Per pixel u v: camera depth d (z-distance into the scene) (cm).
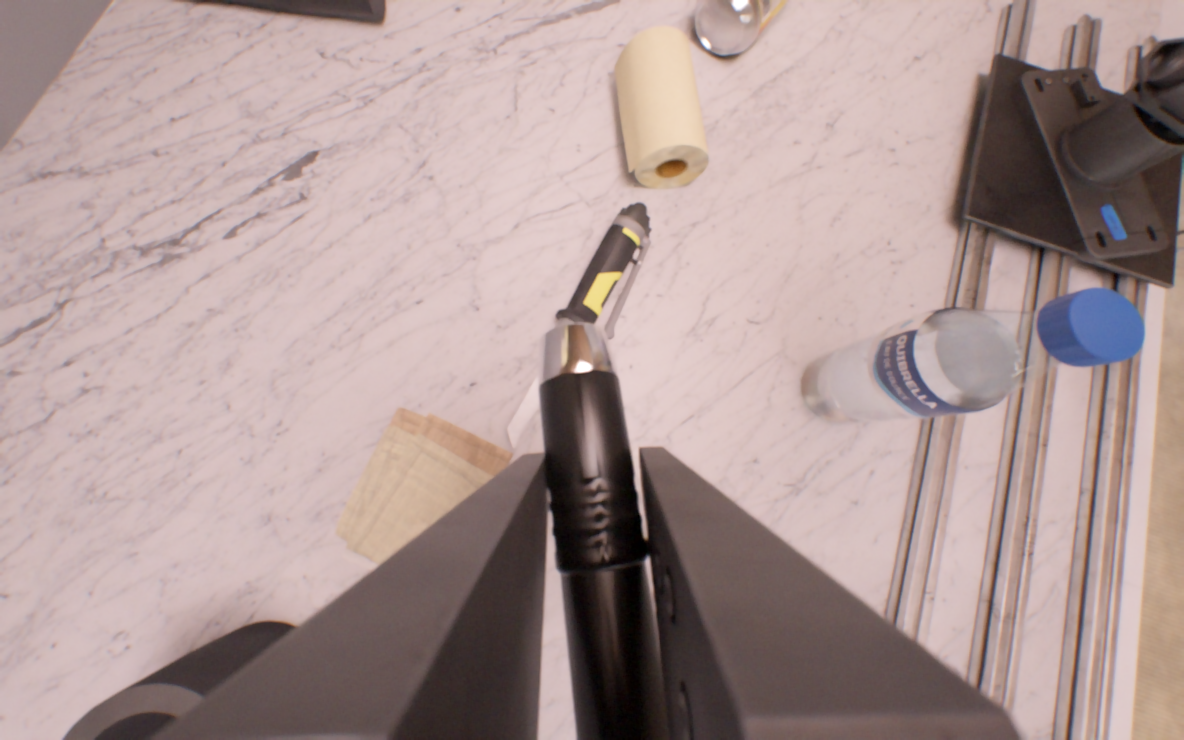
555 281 40.9
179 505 35.7
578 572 10.9
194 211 40.9
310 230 41.0
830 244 42.9
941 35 48.7
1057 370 39.0
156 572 34.6
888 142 45.6
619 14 47.5
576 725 10.3
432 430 37.2
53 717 32.4
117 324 38.5
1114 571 35.7
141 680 25.8
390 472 35.9
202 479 36.1
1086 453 39.3
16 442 36.2
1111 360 19.1
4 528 34.8
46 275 39.1
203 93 43.5
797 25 48.2
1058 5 50.3
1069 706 34.5
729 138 44.9
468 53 45.7
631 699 9.8
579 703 10.2
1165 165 43.2
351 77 44.6
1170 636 112.2
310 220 41.2
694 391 39.3
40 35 41.2
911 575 35.0
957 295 41.4
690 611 5.4
